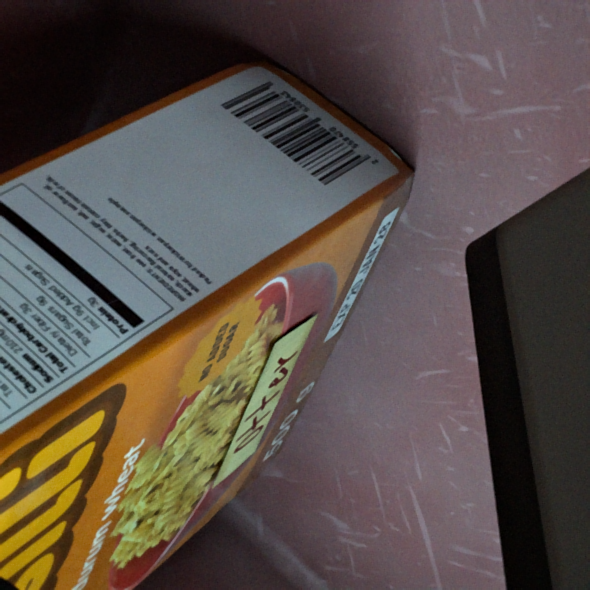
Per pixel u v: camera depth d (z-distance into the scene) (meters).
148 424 0.280
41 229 0.270
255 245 0.289
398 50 0.322
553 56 0.299
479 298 0.055
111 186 0.286
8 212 0.270
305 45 0.337
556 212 0.055
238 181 0.302
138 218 0.281
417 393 0.363
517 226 0.056
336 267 0.321
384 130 0.334
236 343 0.294
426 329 0.352
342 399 0.380
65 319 0.255
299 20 0.335
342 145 0.327
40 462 0.244
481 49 0.309
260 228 0.293
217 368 0.295
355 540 0.400
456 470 0.366
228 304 0.275
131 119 0.305
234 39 0.350
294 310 0.314
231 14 0.347
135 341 0.257
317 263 0.307
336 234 0.306
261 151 0.313
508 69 0.307
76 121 0.390
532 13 0.298
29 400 0.239
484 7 0.304
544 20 0.297
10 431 0.233
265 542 0.421
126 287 0.266
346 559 0.406
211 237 0.285
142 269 0.271
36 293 0.257
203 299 0.271
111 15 0.364
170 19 0.359
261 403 0.341
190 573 0.407
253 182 0.304
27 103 0.365
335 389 0.380
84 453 0.259
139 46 0.370
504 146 0.316
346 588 0.411
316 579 0.417
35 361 0.245
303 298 0.314
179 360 0.271
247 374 0.316
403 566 0.393
